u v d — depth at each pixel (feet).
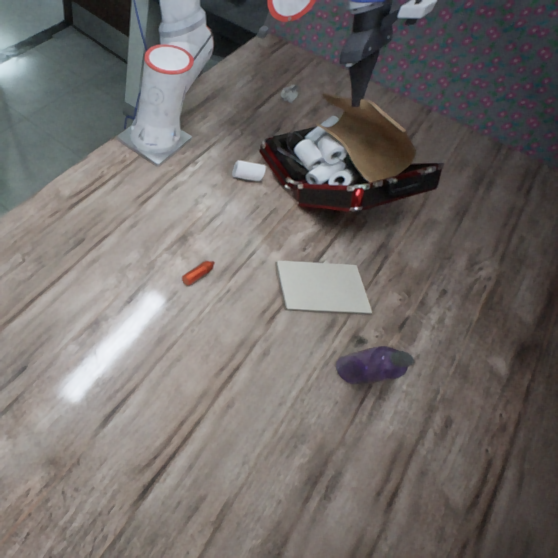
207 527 1.713
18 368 2.035
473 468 1.882
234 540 1.693
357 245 2.540
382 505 1.785
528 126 2.945
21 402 1.949
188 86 2.472
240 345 2.151
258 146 2.988
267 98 3.302
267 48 3.704
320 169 2.478
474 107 3.100
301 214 2.655
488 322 2.292
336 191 2.286
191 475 1.814
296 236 2.556
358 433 1.941
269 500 1.776
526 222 2.710
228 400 1.996
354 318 2.266
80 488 1.769
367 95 3.388
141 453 1.853
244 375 2.066
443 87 3.152
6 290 2.264
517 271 2.491
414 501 1.799
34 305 2.222
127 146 2.925
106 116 7.370
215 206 2.658
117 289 2.297
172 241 2.492
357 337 2.206
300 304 2.261
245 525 1.723
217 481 1.806
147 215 2.592
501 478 1.865
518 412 2.029
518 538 1.743
